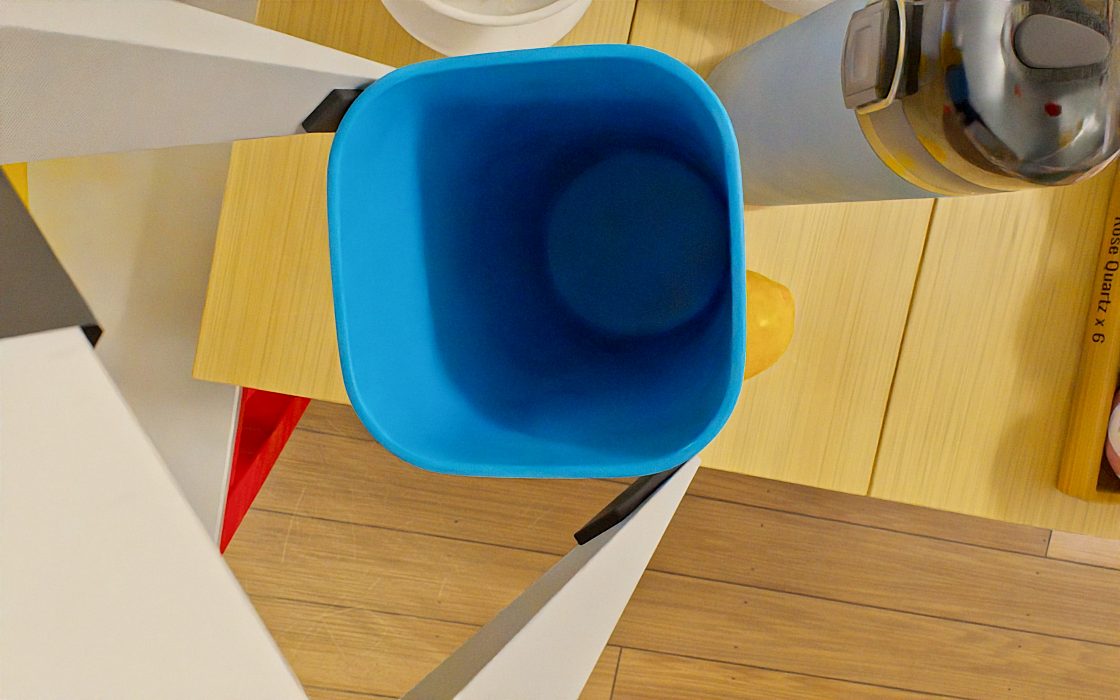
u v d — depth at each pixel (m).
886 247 0.551
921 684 1.442
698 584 1.382
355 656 1.324
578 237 0.250
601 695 1.377
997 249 0.560
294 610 1.307
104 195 0.563
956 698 1.452
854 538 1.407
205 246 0.573
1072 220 0.564
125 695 0.055
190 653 0.059
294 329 0.511
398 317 0.178
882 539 1.413
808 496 1.392
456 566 1.332
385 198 0.174
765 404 0.549
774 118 0.400
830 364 0.553
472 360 0.199
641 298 0.248
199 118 0.139
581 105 0.185
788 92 0.384
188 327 0.576
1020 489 0.575
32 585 0.055
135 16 0.119
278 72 0.141
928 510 1.419
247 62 0.134
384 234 0.174
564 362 0.222
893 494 0.565
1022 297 0.564
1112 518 0.585
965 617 1.442
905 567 1.422
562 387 0.204
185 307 0.575
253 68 0.136
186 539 0.063
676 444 0.154
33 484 0.058
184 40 0.124
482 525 1.332
